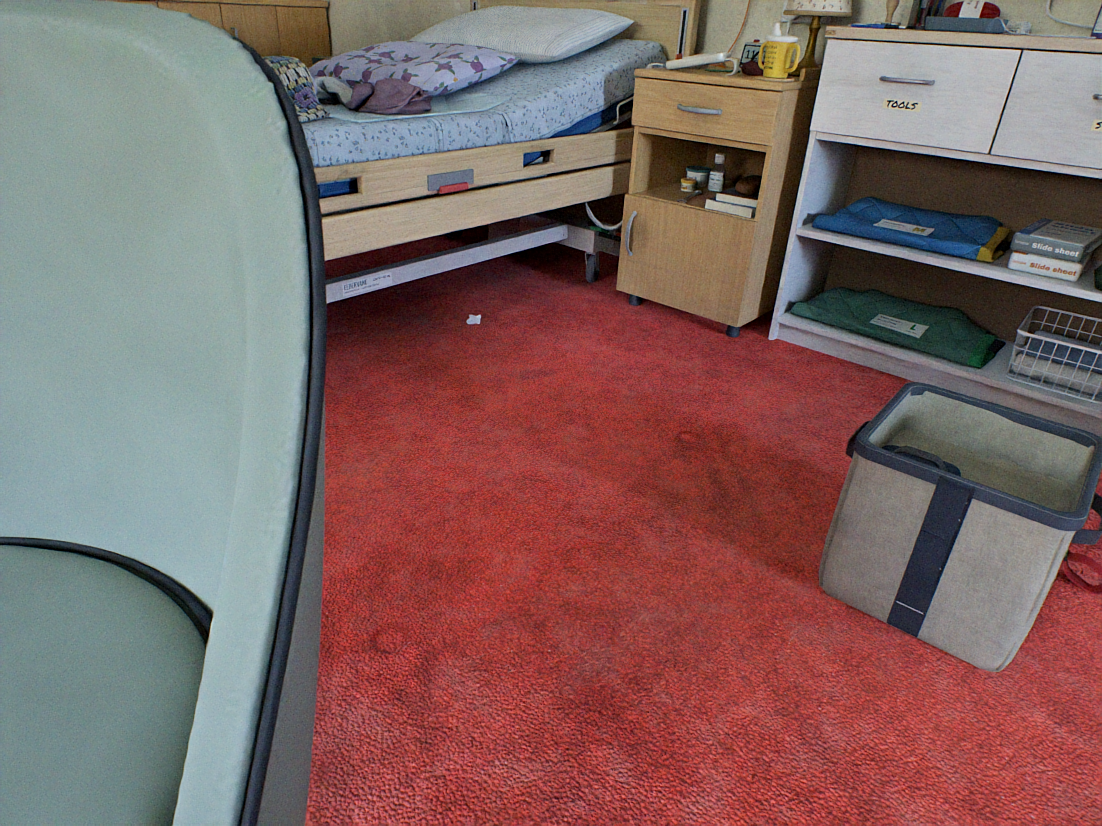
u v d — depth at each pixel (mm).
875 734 996
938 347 1933
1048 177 1897
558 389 1872
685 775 930
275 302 385
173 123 435
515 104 2002
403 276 2043
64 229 509
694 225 2136
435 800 887
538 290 2534
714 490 1498
